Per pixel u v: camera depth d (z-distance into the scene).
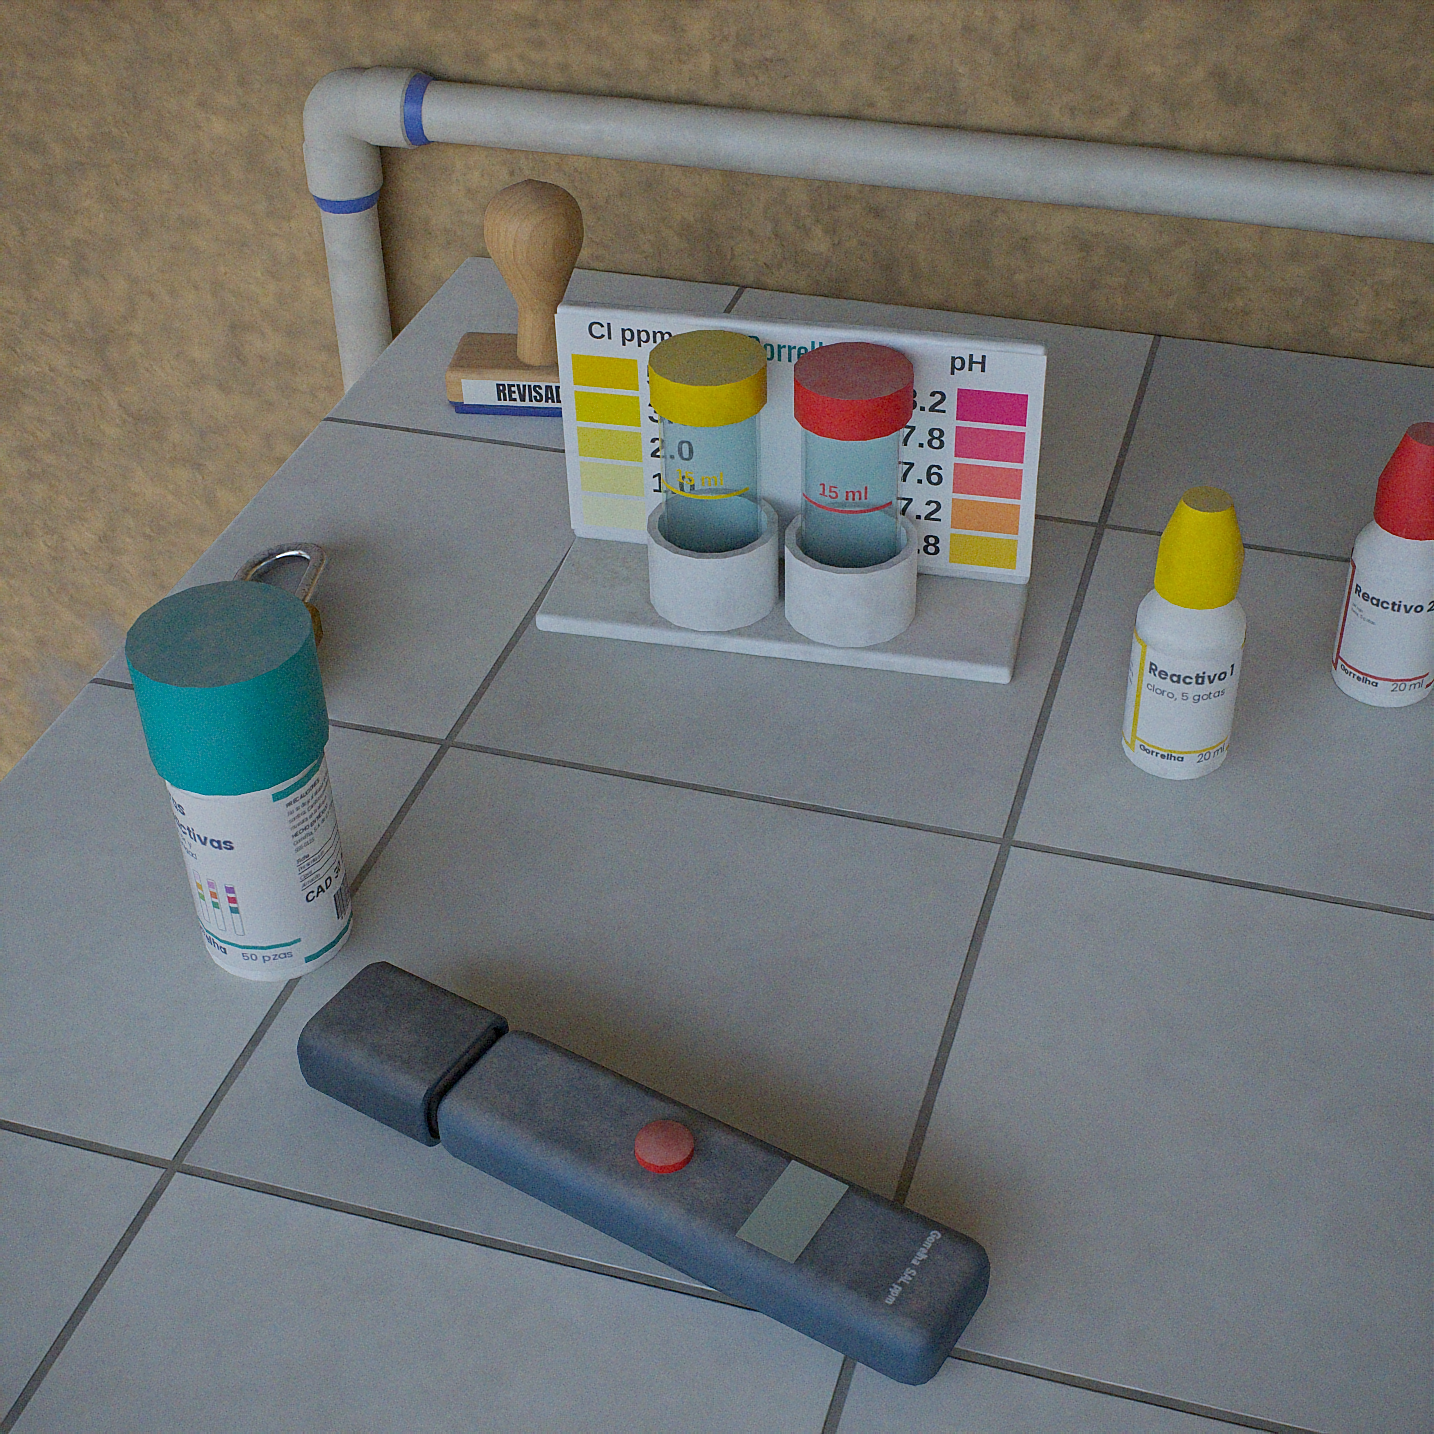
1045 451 0.674
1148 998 0.482
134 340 0.876
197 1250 0.432
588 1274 0.425
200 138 0.807
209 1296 0.423
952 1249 0.407
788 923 0.505
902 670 0.581
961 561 0.602
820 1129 0.454
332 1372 0.408
